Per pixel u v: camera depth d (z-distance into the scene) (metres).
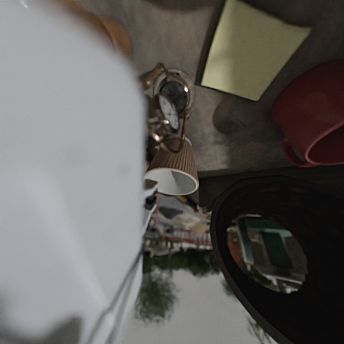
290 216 0.342
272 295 0.291
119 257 0.056
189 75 0.145
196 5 0.102
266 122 0.184
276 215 0.389
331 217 0.226
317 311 0.225
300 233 0.350
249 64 0.122
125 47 0.118
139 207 0.064
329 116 0.095
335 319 0.193
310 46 0.113
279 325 0.153
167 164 0.154
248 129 0.198
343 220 0.206
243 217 0.709
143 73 0.149
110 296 0.058
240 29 0.103
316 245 0.304
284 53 0.112
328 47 0.112
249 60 0.119
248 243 0.618
